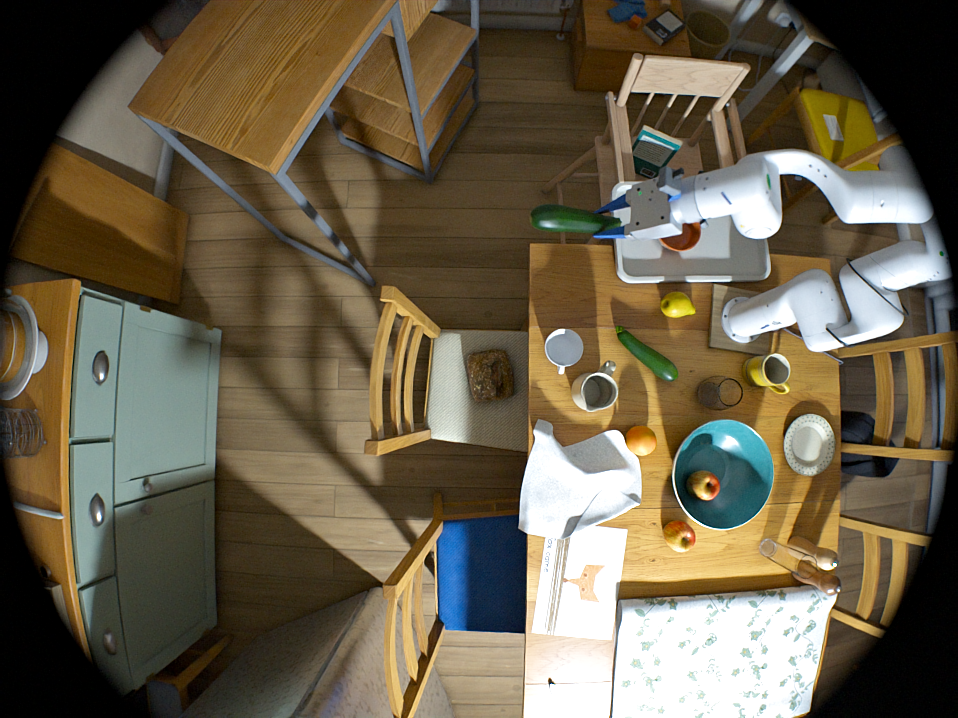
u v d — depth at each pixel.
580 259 1.114
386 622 0.878
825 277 0.781
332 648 1.275
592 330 1.099
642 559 1.052
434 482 1.805
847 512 1.788
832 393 1.085
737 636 1.023
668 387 1.087
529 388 1.087
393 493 1.802
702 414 1.081
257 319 1.863
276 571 1.774
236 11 0.930
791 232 1.896
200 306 1.868
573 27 1.910
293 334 1.857
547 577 1.049
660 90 1.087
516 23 1.949
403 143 1.860
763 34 1.840
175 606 1.415
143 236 1.648
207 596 1.612
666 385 1.088
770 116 1.705
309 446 1.818
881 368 1.217
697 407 1.083
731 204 0.613
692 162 1.316
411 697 0.952
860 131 1.467
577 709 1.019
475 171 1.916
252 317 1.863
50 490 0.956
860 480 1.800
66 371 0.989
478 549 1.342
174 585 1.423
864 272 0.700
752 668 1.016
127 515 1.210
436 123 1.667
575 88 1.936
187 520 1.529
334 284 1.875
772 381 1.047
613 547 1.054
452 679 1.736
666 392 1.086
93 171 1.374
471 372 1.327
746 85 1.961
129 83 1.553
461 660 1.744
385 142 1.861
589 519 1.054
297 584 1.770
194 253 1.889
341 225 1.897
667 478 1.069
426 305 1.867
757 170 0.571
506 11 1.891
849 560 1.769
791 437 1.062
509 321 1.861
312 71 0.911
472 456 1.814
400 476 1.808
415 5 1.042
